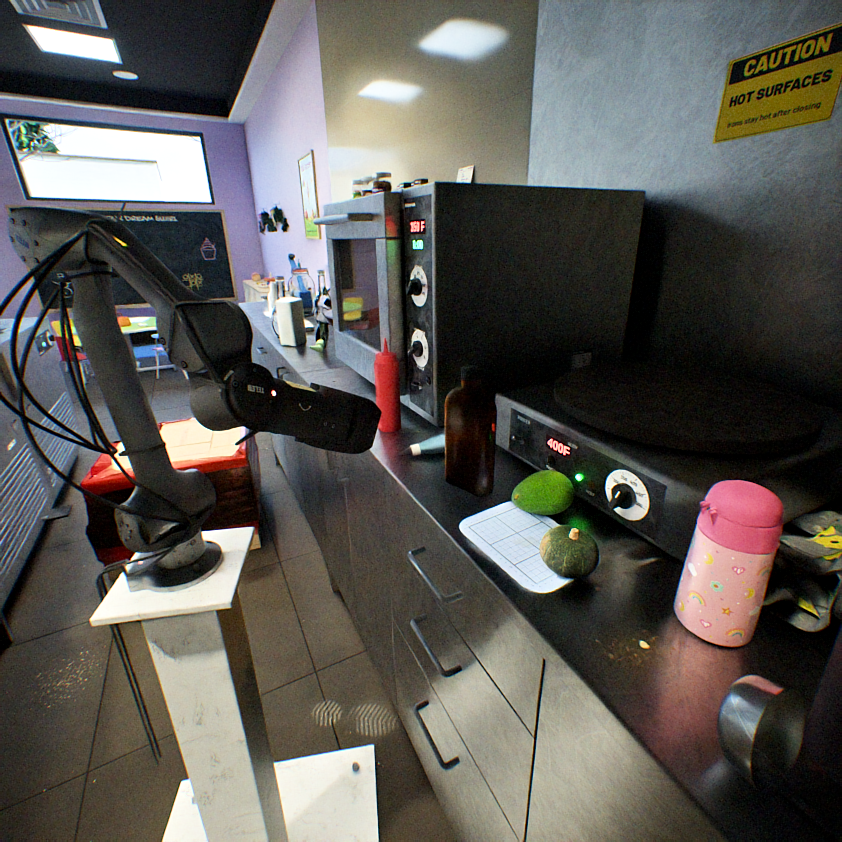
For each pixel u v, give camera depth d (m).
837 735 0.347
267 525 2.199
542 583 0.558
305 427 0.551
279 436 2.394
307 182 3.682
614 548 0.622
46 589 1.818
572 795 0.535
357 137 2.634
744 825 0.333
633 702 0.417
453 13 1.647
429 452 0.891
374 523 1.079
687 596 0.484
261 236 6.217
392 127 2.225
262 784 0.816
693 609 0.478
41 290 5.504
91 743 1.262
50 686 1.425
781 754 0.368
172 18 3.571
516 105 1.445
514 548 0.622
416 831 1.059
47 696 1.394
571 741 0.517
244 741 0.737
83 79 4.905
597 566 0.589
